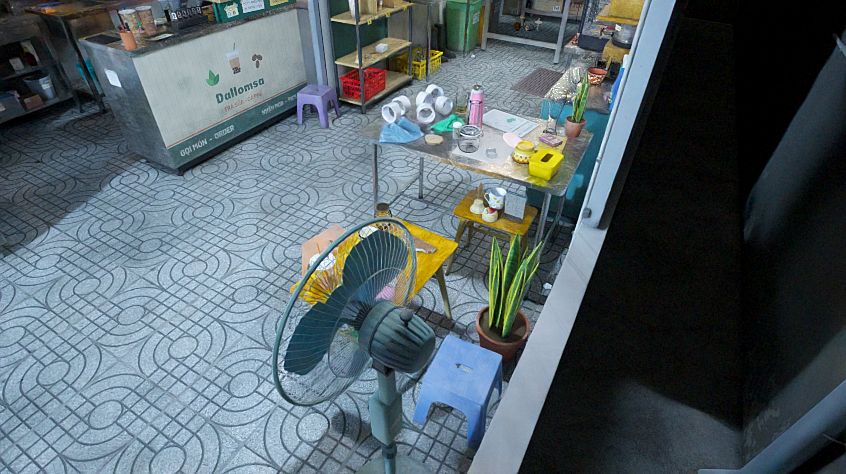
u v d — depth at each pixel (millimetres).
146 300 2302
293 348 790
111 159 3393
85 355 2032
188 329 2165
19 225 2752
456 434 1795
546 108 2516
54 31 3755
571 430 1819
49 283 2375
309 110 4140
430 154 2058
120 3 3812
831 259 1621
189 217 2852
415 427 1814
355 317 894
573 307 1353
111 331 2142
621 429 1825
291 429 1793
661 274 2547
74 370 1969
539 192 2858
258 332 2163
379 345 835
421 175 2935
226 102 3313
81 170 3264
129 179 3181
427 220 2884
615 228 2869
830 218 1739
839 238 1617
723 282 2507
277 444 1744
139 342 2098
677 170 3460
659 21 1193
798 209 2082
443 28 5199
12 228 2727
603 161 1499
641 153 3657
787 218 2176
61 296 2306
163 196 3026
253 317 2234
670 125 4092
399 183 3213
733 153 3707
